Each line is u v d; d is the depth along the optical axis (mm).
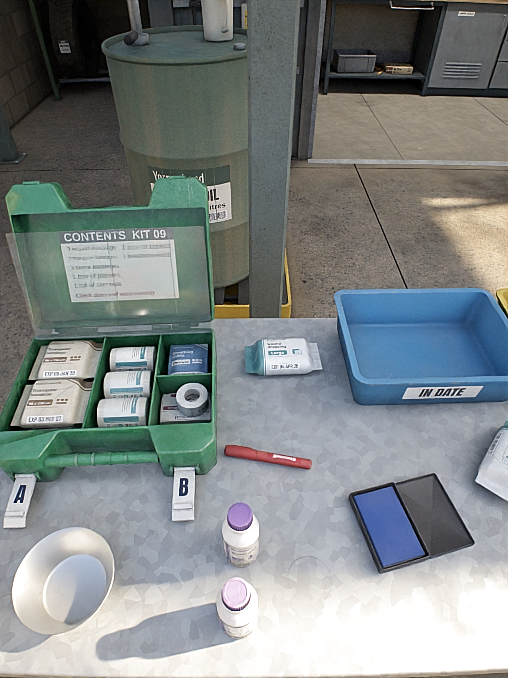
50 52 4536
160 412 705
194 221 738
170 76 1288
